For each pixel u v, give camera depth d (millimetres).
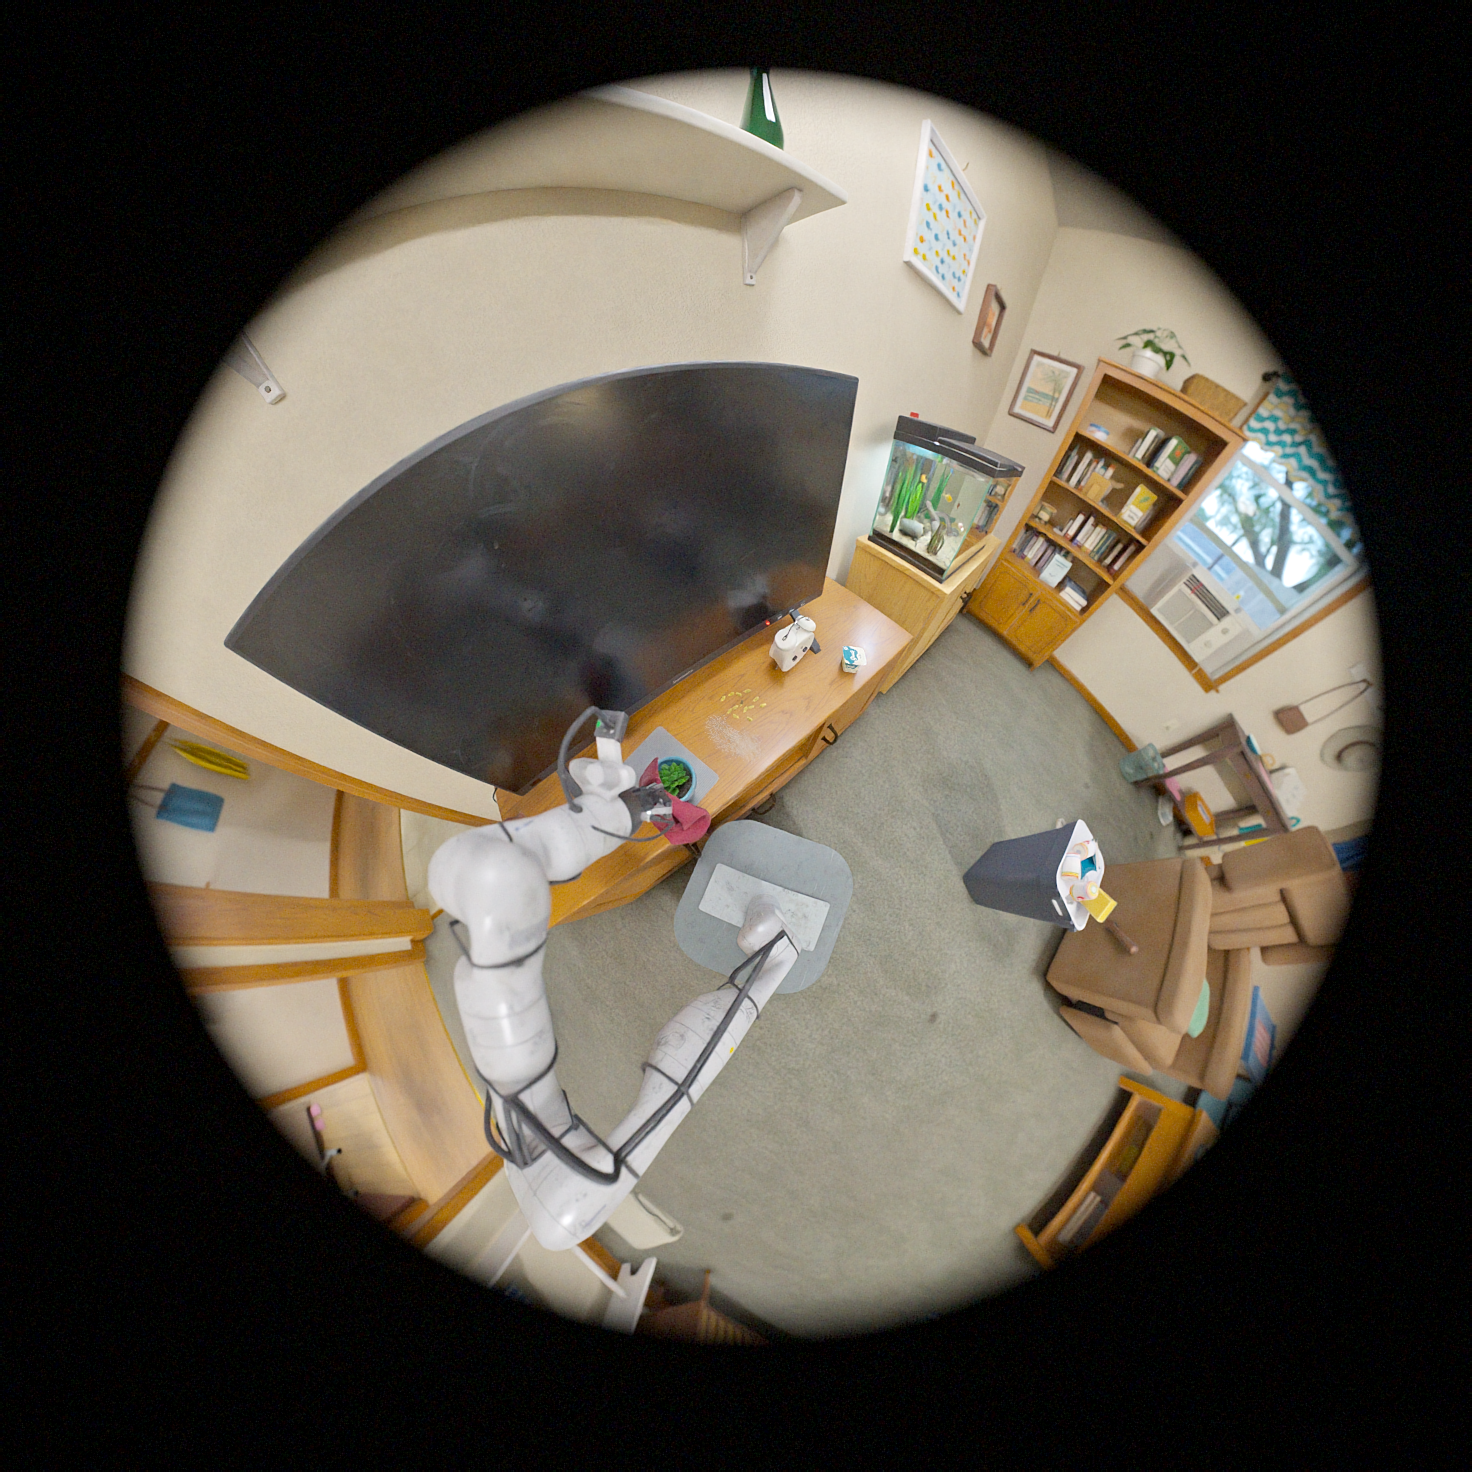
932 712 1269
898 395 501
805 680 706
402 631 165
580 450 193
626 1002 670
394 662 171
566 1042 534
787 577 600
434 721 250
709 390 213
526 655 317
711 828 841
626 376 157
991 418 823
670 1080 130
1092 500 614
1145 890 355
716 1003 238
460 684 259
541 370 162
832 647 761
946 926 775
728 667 733
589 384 145
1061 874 454
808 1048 579
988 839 931
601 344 175
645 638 460
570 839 199
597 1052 533
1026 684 1346
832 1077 500
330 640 98
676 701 685
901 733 1219
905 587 825
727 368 198
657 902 890
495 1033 68
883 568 850
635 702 557
